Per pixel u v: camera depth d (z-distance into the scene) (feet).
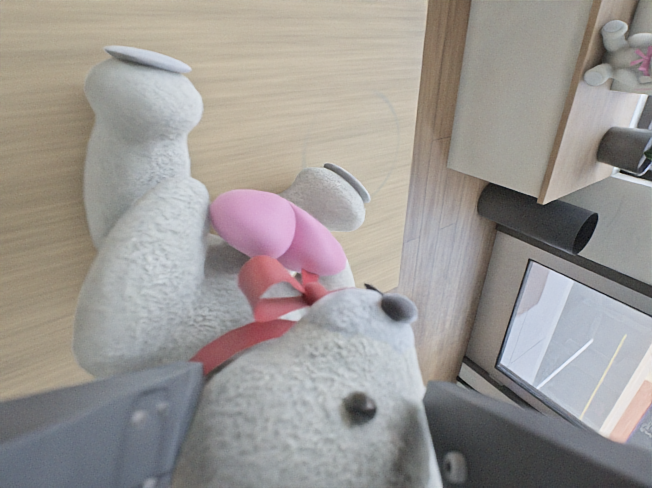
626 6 3.448
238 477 0.286
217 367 0.486
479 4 4.175
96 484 0.179
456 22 4.253
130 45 0.653
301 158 0.953
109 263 0.430
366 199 0.868
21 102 0.601
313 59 0.858
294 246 0.588
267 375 0.354
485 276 7.388
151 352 0.459
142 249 0.438
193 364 0.340
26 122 0.616
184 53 0.706
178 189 0.497
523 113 4.125
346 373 0.353
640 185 4.769
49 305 0.757
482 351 7.977
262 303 0.471
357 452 0.301
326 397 0.331
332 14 0.838
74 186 0.695
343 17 0.856
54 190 0.679
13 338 0.743
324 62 0.877
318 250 0.585
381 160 1.112
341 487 0.282
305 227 0.592
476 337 8.011
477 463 0.253
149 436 0.242
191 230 0.481
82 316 0.419
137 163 0.585
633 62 3.265
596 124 4.110
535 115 4.021
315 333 0.382
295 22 0.799
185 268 0.468
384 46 0.951
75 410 0.165
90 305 0.417
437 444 0.329
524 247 6.454
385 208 1.210
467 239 6.399
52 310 0.764
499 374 7.751
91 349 0.408
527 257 6.459
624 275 5.189
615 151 4.232
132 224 0.454
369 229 1.209
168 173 0.619
